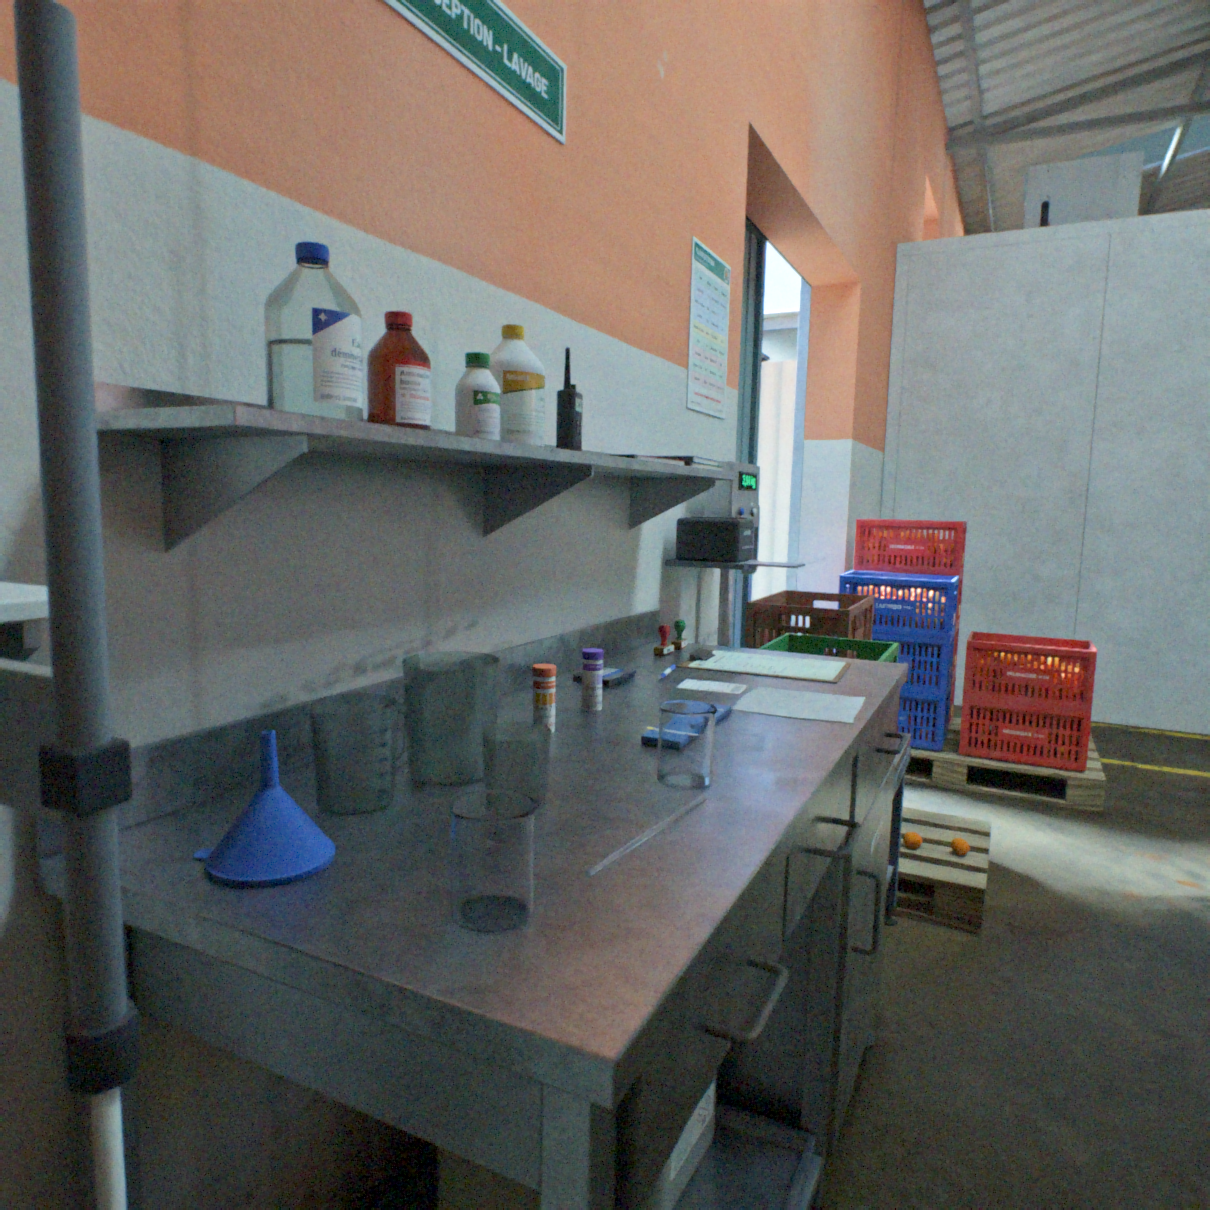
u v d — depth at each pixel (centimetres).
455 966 61.9
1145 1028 203.1
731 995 77.6
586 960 63.1
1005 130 718.3
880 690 158.8
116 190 82.3
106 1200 40.3
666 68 196.3
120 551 85.5
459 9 126.5
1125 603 489.0
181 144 88.1
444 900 72.0
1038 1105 176.0
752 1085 149.2
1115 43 645.2
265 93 97.0
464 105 130.0
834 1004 141.1
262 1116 108.3
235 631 99.0
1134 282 471.4
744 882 76.7
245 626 100.2
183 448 86.5
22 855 79.0
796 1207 129.0
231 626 98.4
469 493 138.9
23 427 76.3
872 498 514.3
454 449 96.7
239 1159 105.4
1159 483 475.6
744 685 160.3
